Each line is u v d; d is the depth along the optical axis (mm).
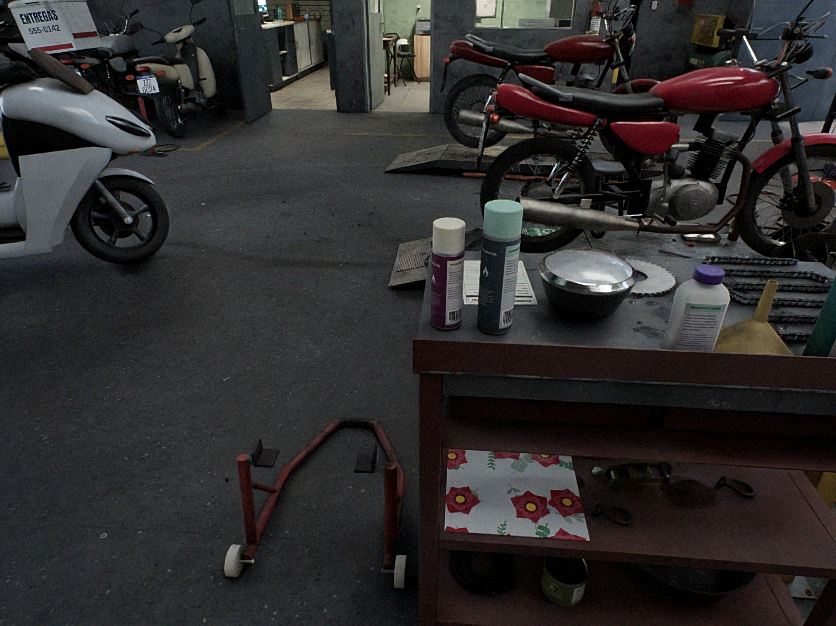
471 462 1316
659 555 1108
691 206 2738
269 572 1533
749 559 1102
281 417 2089
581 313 1010
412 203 4238
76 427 2042
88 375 2317
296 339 2561
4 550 1599
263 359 2420
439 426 983
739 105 2544
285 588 1493
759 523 1176
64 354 2450
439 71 7136
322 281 3080
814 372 858
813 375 861
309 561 1563
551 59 4469
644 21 9392
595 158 4827
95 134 2739
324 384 2266
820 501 1229
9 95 2588
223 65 7300
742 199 2800
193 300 2882
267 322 2693
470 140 4910
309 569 1541
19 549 1601
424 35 9648
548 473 1287
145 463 1886
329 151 5620
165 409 2129
